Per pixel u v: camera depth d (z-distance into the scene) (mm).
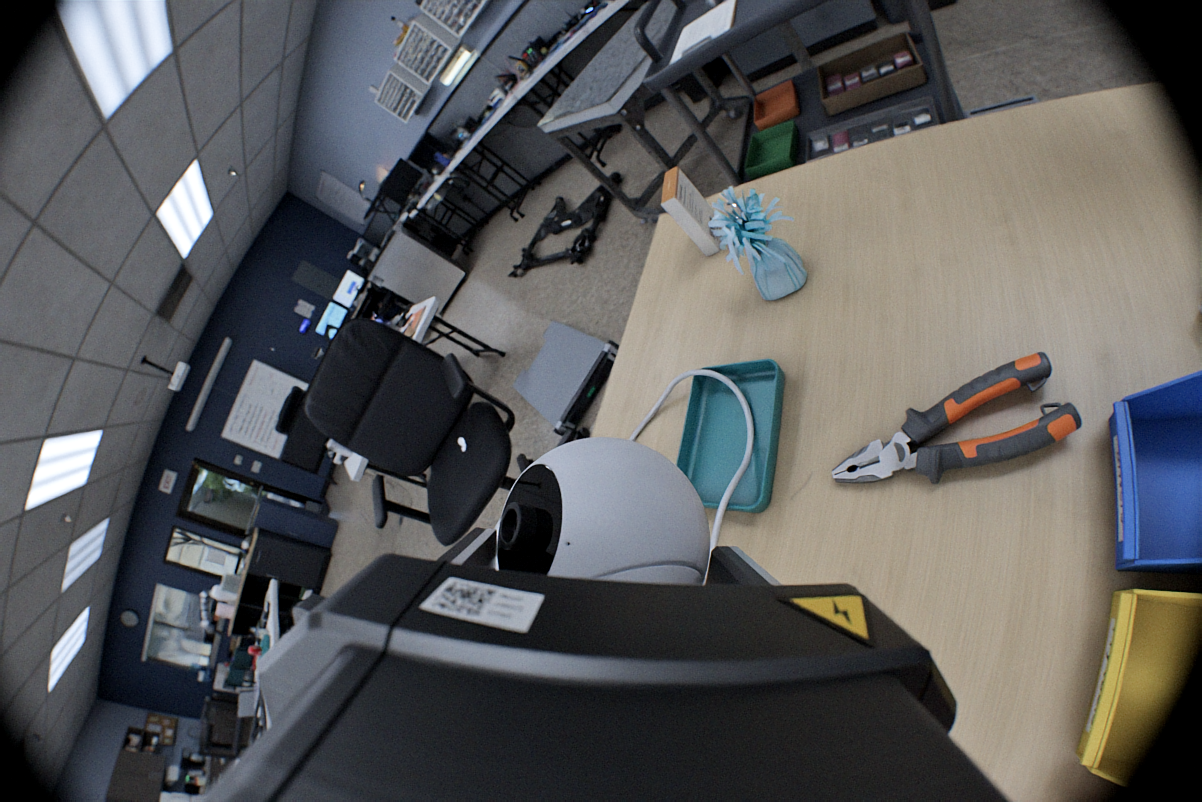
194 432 4595
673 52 707
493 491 1242
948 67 1021
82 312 1652
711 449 411
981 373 244
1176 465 117
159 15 974
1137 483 123
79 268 1450
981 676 173
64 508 2038
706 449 415
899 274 324
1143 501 130
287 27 2145
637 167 2508
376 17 2406
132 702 3501
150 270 2389
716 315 482
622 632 52
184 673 4141
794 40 1192
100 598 3178
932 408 252
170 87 1416
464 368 3213
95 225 1433
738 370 414
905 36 633
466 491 1278
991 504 211
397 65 2833
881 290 334
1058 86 677
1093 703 112
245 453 5094
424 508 2731
